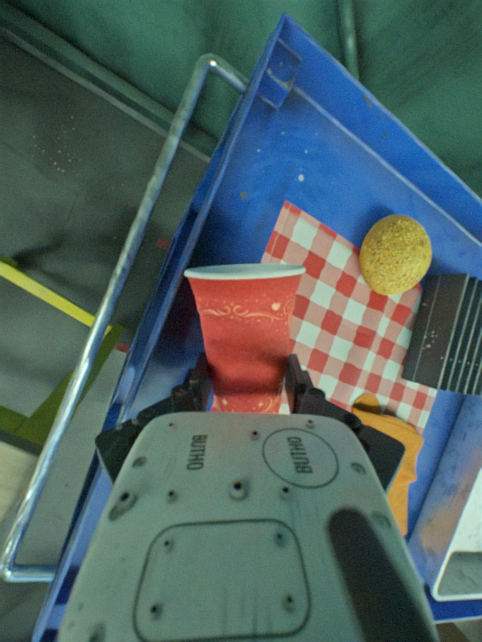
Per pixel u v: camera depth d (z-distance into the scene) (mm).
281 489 83
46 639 181
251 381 166
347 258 249
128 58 714
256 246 217
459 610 356
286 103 210
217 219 204
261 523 76
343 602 61
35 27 700
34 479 181
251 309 148
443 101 523
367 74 528
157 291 466
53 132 793
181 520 77
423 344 275
